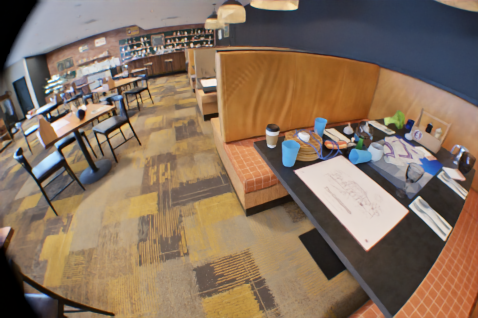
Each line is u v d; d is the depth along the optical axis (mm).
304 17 2681
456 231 731
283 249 1180
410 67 1462
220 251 1142
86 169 1676
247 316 798
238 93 1250
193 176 1763
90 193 1409
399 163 807
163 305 779
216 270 1025
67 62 5455
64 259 791
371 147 791
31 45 2396
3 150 1907
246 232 1285
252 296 902
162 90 4775
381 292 335
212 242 1195
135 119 2981
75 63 5792
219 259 1092
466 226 744
